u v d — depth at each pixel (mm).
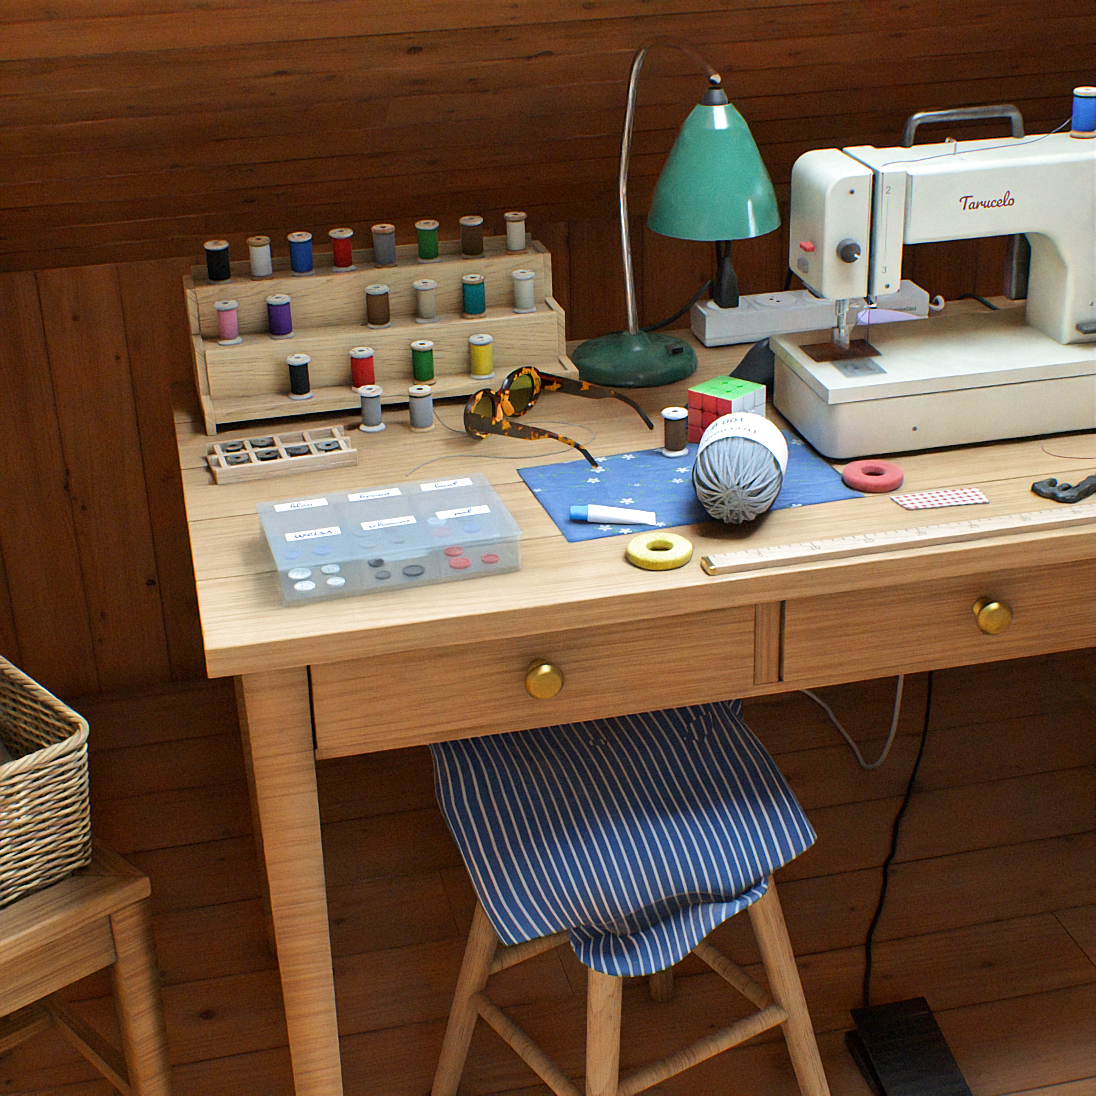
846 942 2316
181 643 2945
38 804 1643
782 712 2830
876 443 1785
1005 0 2159
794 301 2120
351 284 1987
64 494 2797
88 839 1708
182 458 1855
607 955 1742
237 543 1667
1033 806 2578
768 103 2397
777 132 2521
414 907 2409
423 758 2740
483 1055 2147
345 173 2424
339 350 1957
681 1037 2165
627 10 2020
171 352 2743
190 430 1924
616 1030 1789
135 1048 1769
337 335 1952
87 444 2773
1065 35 2307
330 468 1818
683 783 1758
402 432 1901
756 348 1956
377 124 2259
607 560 1612
